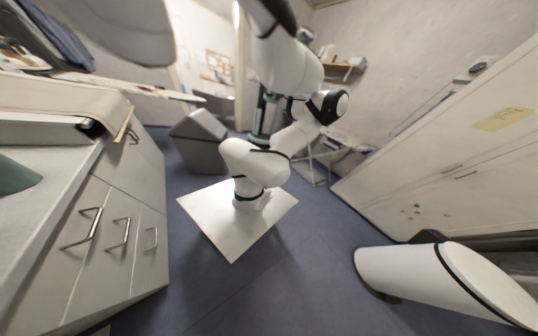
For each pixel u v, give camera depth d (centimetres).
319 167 224.7
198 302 60.2
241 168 28.5
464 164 74.2
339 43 151.2
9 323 17.7
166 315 54.8
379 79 132.1
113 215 41.4
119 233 41.1
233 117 343.4
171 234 80.1
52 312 21.8
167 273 58.8
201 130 87.0
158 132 176.7
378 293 83.0
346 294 78.7
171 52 14.8
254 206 48.9
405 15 106.5
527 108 56.1
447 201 84.2
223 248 37.6
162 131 181.8
